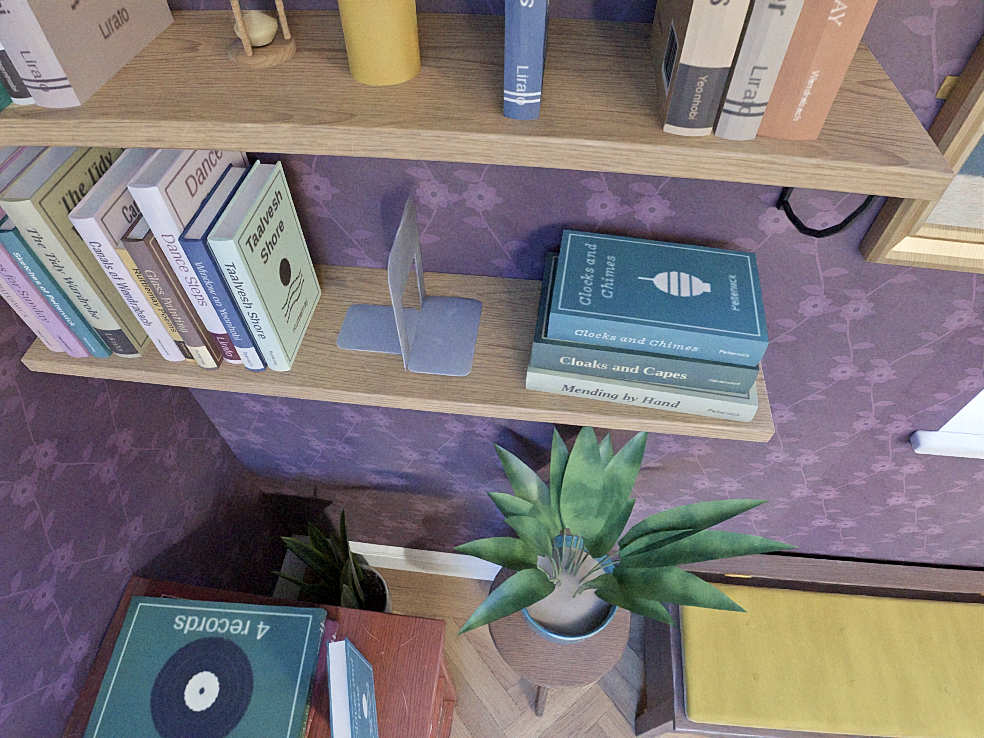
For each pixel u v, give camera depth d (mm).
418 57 440
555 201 674
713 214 662
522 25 352
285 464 1318
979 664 1160
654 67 448
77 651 846
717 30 335
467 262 766
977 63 479
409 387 669
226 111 415
